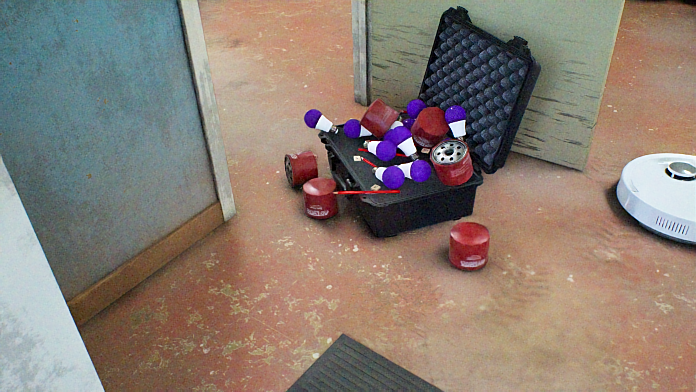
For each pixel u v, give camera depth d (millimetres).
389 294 1327
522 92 1374
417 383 1113
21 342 678
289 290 1353
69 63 1091
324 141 1725
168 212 1420
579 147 1692
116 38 1158
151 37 1227
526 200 1621
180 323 1278
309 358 1181
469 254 1355
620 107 2086
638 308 1260
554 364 1144
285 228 1557
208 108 1411
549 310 1266
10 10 975
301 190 1711
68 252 1213
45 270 677
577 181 1691
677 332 1199
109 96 1184
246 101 2263
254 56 2684
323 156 1875
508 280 1351
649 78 2291
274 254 1466
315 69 2517
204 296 1348
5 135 1031
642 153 1810
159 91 1287
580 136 1674
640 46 2590
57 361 730
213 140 1458
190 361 1188
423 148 1642
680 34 2700
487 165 1510
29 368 698
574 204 1595
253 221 1590
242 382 1138
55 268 1198
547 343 1189
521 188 1672
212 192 1532
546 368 1137
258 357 1189
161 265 1439
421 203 1468
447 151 1467
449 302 1299
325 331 1241
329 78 2425
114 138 1225
